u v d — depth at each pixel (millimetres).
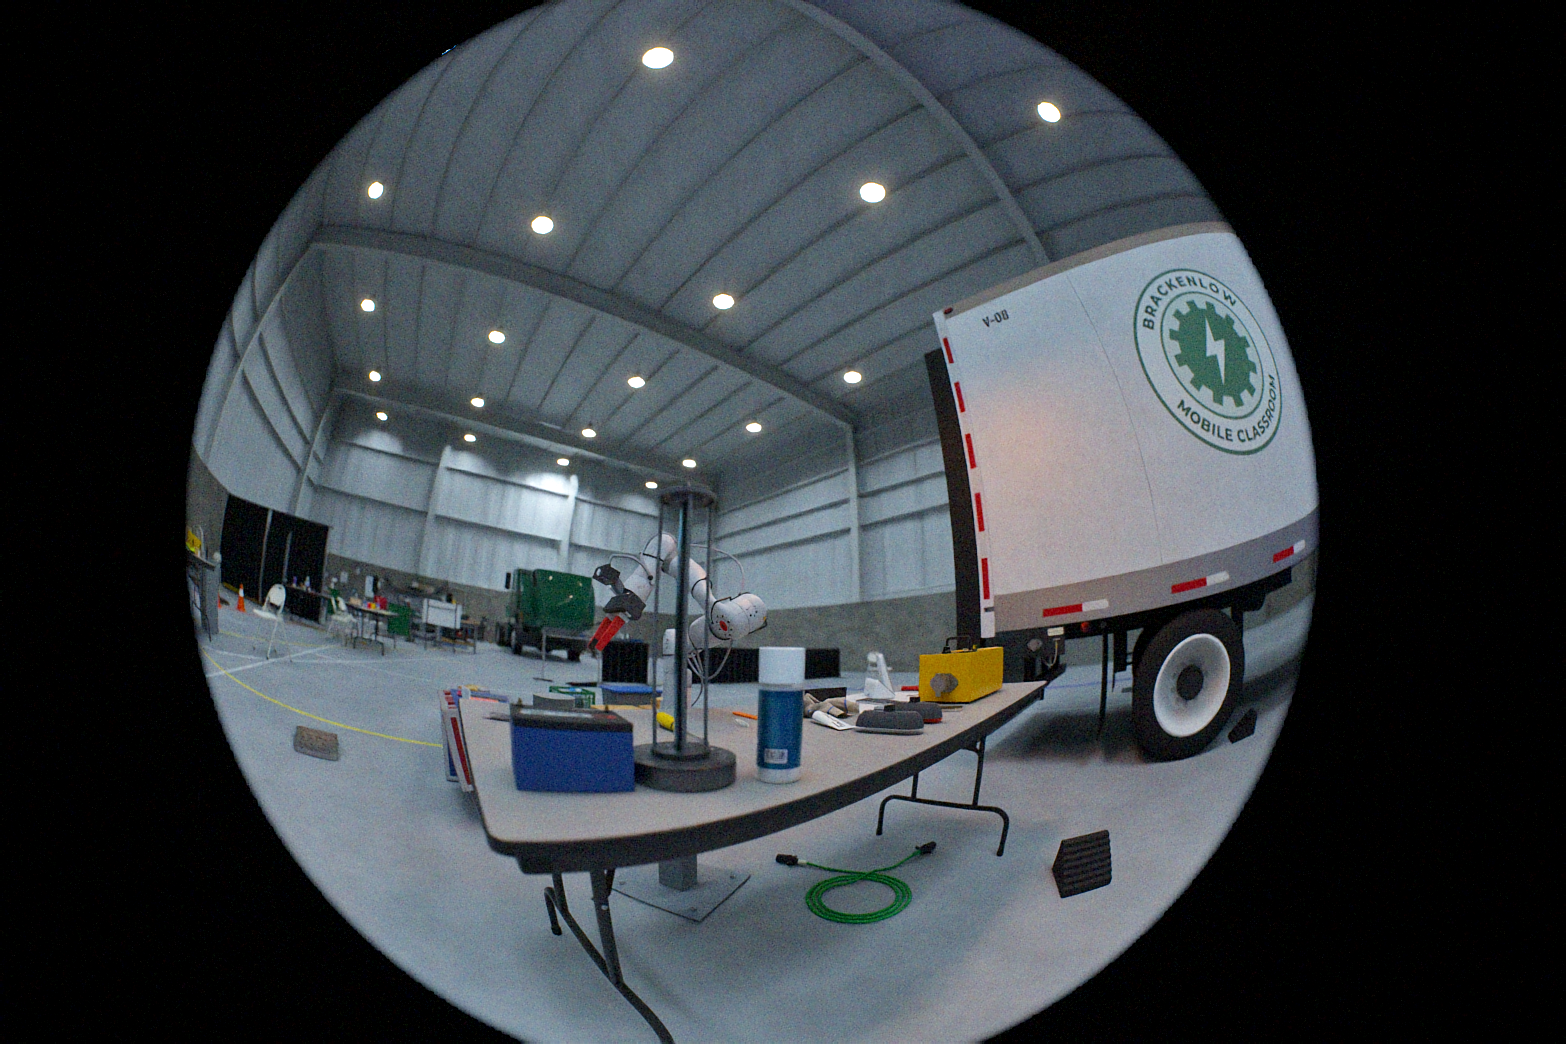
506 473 18992
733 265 9705
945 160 5716
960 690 1154
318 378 9222
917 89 3641
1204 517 1357
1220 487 1257
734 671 9689
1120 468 1888
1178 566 1483
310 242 3795
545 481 20299
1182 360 1456
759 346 13120
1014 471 2515
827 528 16962
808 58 3744
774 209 7849
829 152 6124
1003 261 8197
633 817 370
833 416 15889
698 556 23820
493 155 5123
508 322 11091
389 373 12234
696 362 14008
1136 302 1709
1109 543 1905
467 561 17006
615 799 416
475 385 14292
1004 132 4395
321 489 12009
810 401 15163
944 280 9422
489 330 11285
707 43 3387
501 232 7545
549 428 17903
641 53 3452
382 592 9443
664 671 1320
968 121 4474
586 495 21726
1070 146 3858
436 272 8167
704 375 14693
